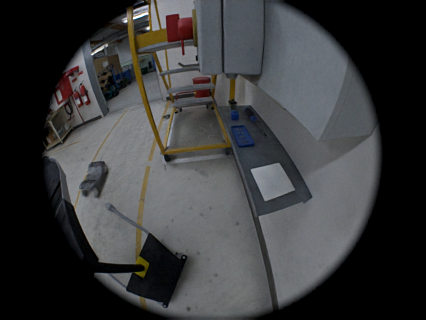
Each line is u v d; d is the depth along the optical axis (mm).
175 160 1196
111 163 1183
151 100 2422
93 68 1445
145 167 1142
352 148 149
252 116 540
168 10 990
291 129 371
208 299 402
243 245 667
